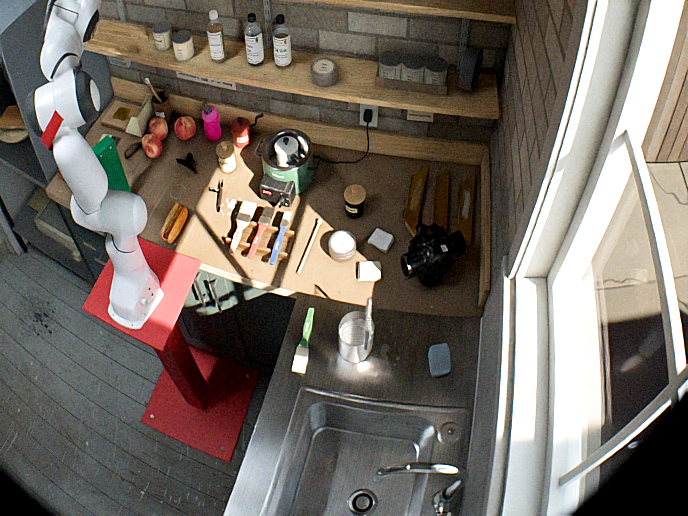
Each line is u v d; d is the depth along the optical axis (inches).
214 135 75.95
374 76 63.81
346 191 62.64
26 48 62.22
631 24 25.53
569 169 31.14
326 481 37.20
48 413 59.25
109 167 61.45
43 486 44.73
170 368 59.91
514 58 54.60
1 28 57.55
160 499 50.24
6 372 63.61
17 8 62.30
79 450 54.59
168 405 66.91
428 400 39.67
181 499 51.06
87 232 69.18
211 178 69.83
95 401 64.79
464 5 52.88
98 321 80.70
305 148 69.56
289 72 65.52
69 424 58.76
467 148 67.77
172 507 49.31
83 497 46.10
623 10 25.41
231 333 67.85
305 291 53.69
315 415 41.63
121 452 56.82
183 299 51.68
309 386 42.50
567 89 29.29
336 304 51.51
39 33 65.17
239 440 62.67
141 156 73.37
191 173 70.62
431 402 39.40
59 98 38.86
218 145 70.80
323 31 67.84
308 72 65.32
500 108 61.27
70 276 89.10
